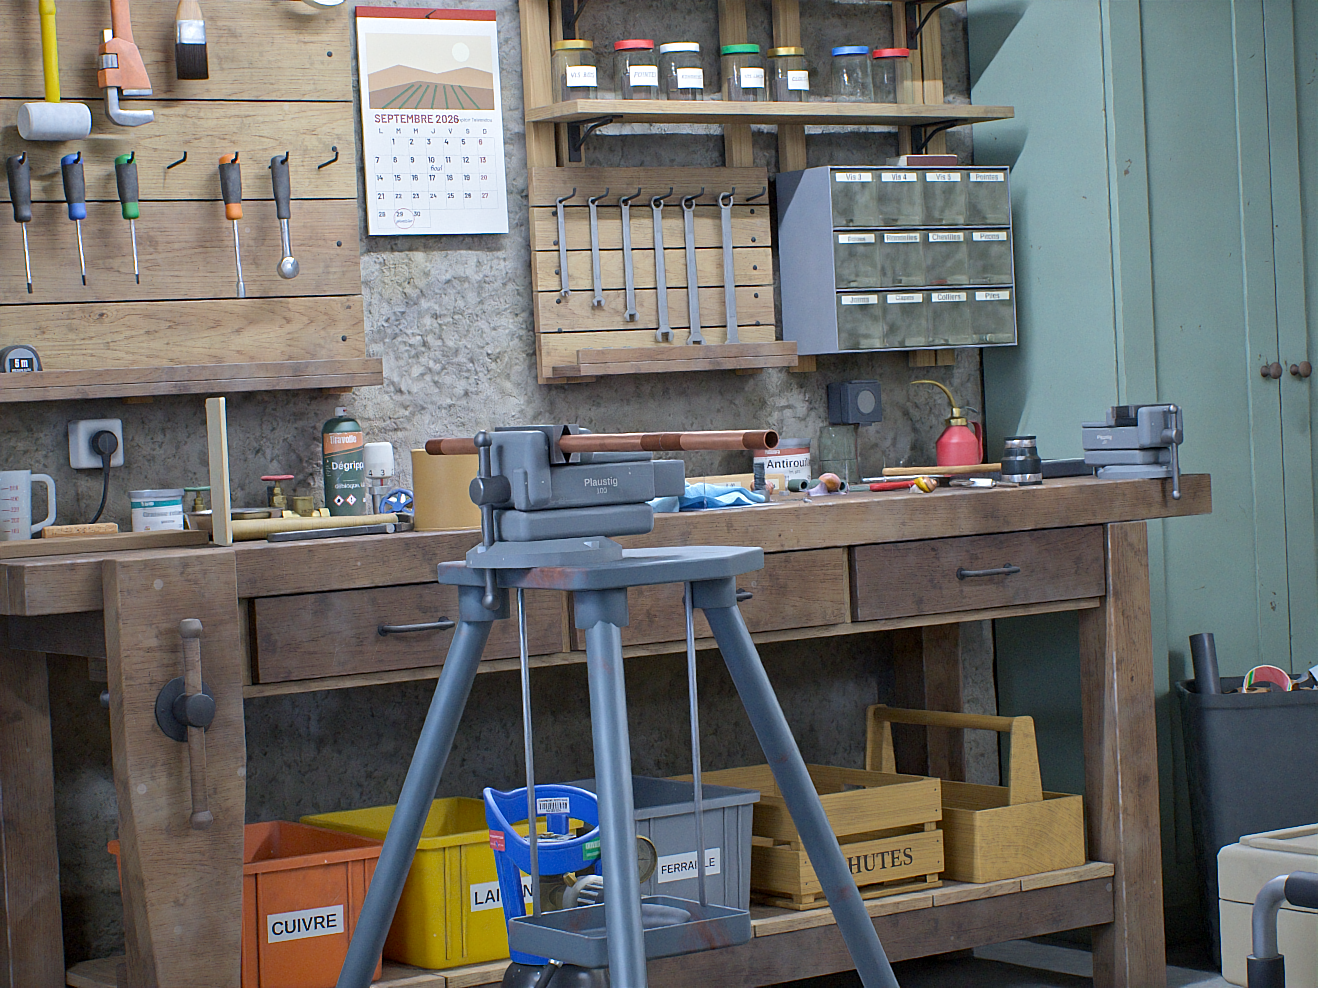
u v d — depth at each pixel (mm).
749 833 4960
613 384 5516
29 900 4739
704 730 5618
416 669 4568
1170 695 5733
